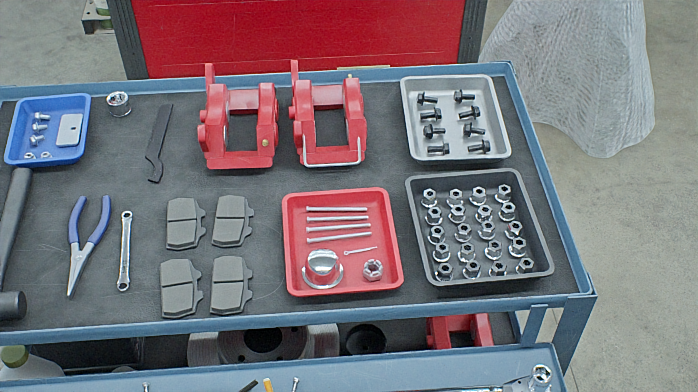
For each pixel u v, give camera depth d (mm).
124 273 1148
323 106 1397
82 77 2890
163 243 1194
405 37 2211
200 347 1462
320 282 1125
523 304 1102
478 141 1350
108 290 1133
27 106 1383
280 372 1153
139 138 1354
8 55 2980
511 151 1335
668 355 2090
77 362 1430
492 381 1144
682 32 3094
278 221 1225
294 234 1202
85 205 1247
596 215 2431
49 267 1162
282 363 1152
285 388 1136
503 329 1523
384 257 1174
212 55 2201
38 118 1369
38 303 1118
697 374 2051
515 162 1316
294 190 1271
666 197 2484
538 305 1096
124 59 2177
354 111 1311
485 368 1159
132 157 1322
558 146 2644
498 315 1545
